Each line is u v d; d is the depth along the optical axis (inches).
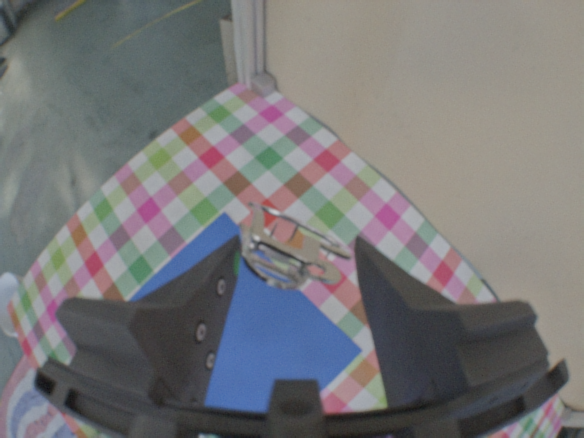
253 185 18.99
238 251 4.83
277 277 17.04
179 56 65.25
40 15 95.72
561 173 7.91
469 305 2.24
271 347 15.63
